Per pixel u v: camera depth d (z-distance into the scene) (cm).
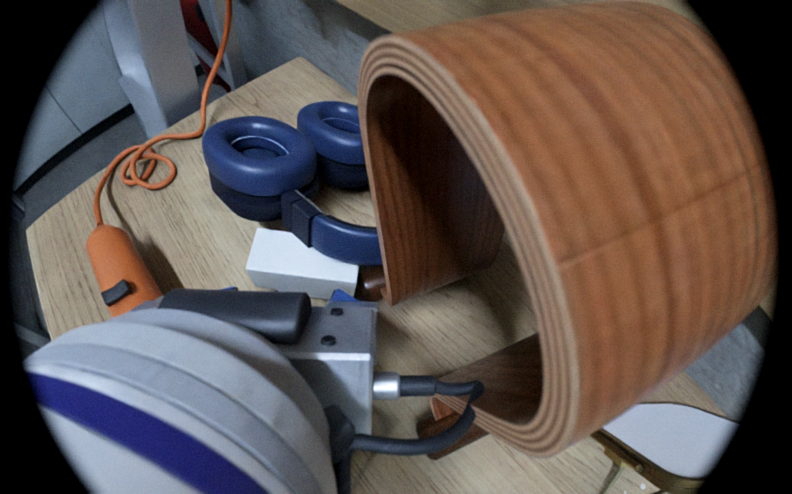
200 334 8.3
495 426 10.3
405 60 7.1
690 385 26.0
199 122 40.3
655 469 14.2
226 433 5.9
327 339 13.0
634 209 5.1
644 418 21.7
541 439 7.2
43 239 32.7
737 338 20.6
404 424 25.3
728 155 5.7
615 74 5.8
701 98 5.9
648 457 15.6
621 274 5.0
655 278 5.2
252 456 5.9
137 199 34.9
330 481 8.1
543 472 23.5
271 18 46.2
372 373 12.6
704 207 5.4
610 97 5.6
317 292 27.6
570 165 5.1
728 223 5.6
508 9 19.1
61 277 30.6
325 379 12.4
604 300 5.0
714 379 24.3
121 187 35.8
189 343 7.3
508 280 30.7
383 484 23.3
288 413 7.7
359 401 12.7
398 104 12.2
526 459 24.0
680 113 5.6
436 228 19.3
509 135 5.1
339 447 10.1
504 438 9.8
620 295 5.1
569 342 5.0
